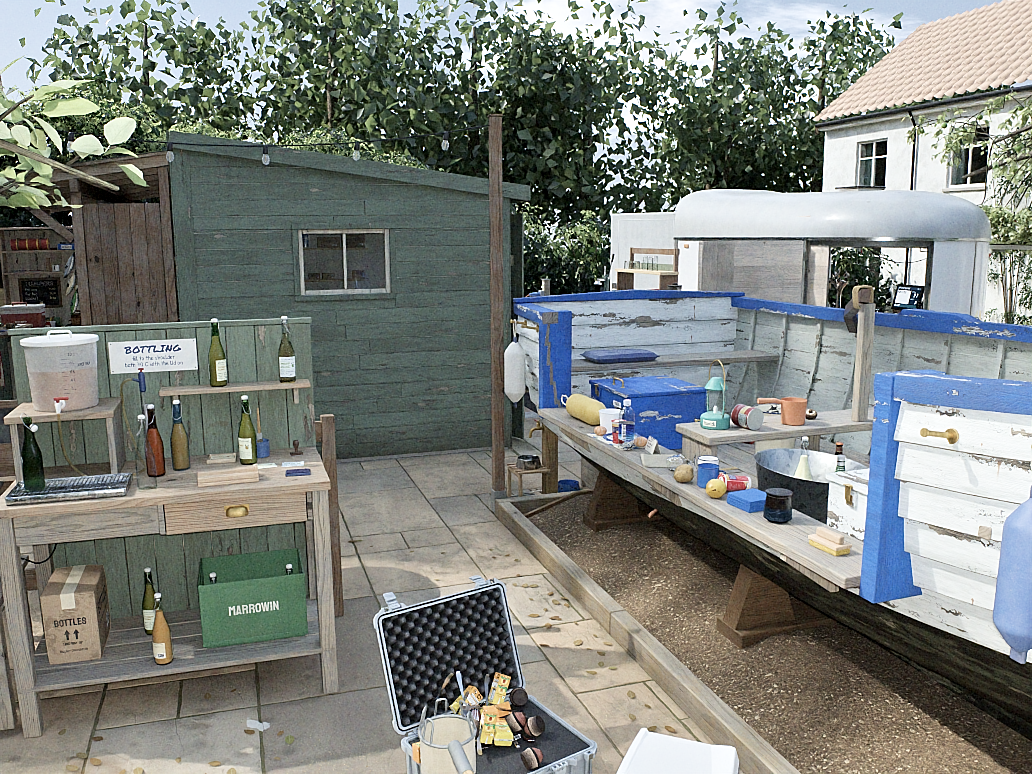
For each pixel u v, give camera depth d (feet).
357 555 15.819
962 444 6.634
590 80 87.687
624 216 33.392
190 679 11.263
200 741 9.850
